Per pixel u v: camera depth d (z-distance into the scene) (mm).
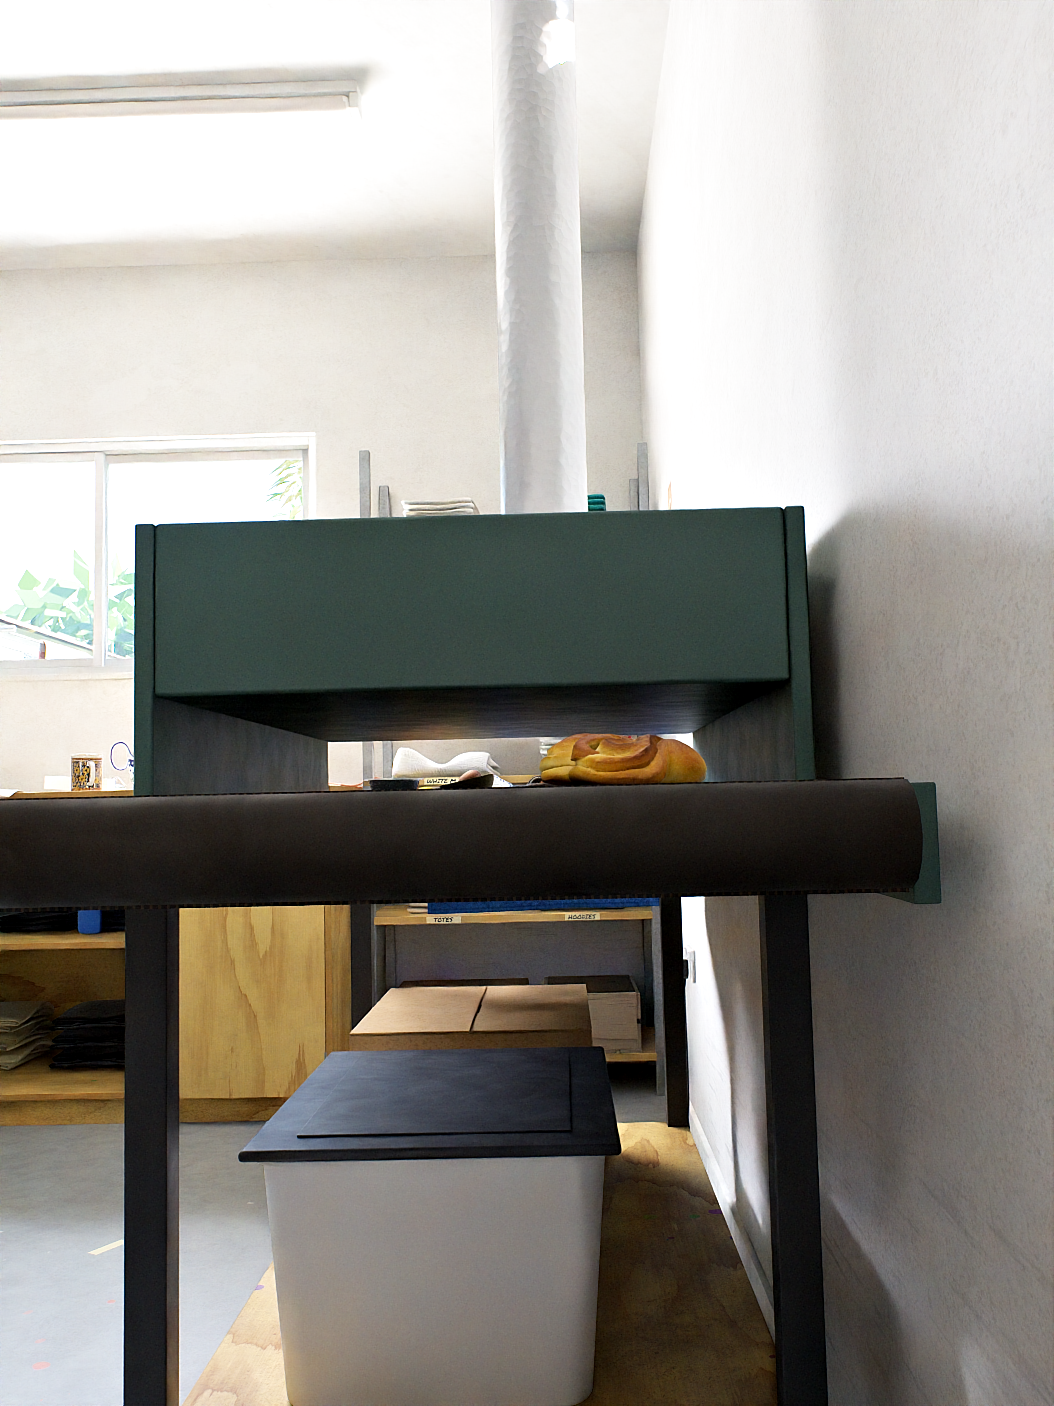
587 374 4159
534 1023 1876
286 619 1322
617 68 3149
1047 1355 793
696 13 2414
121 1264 2300
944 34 931
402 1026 1877
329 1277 1264
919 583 1030
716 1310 1496
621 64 3132
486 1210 1262
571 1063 1639
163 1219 1136
